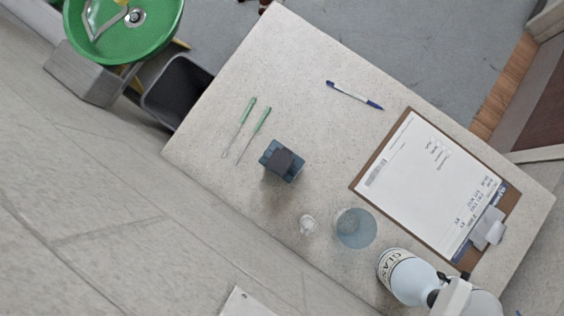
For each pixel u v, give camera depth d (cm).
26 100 40.8
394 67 164.8
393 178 70.0
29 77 53.5
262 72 72.9
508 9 167.2
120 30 77.5
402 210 69.3
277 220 69.9
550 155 86.0
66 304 15.2
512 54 164.8
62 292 15.7
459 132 71.0
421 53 165.3
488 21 166.6
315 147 71.2
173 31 72.2
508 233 68.9
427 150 70.4
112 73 73.4
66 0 70.8
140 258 24.9
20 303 13.1
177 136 71.8
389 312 67.8
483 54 164.9
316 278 60.2
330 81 71.7
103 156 42.9
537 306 61.5
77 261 19.0
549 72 138.4
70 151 35.7
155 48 69.5
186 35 167.9
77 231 22.1
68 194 26.2
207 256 34.9
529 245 68.5
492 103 162.5
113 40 77.1
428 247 68.6
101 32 67.2
